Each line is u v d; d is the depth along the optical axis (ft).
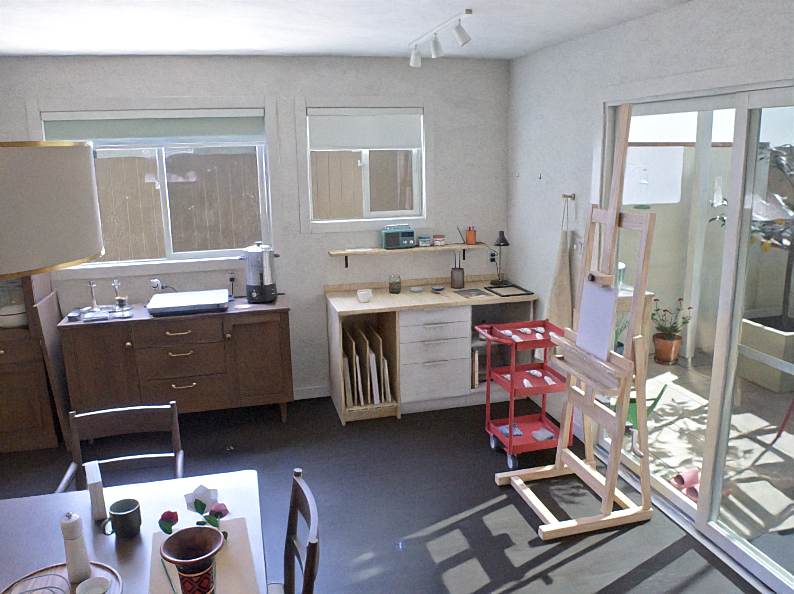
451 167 15.137
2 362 12.208
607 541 9.511
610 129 11.276
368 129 14.485
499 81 14.993
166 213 13.867
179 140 13.497
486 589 8.527
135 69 12.943
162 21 9.711
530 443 11.600
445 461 12.152
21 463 12.192
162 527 5.445
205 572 3.542
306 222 14.477
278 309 13.219
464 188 15.331
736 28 8.119
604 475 11.474
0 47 11.235
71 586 4.861
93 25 9.771
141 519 5.784
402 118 14.631
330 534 9.859
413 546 9.521
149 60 12.975
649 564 8.933
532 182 14.273
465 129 15.029
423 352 13.954
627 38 10.432
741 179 8.327
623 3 9.055
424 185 15.060
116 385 12.750
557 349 12.924
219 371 13.212
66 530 4.798
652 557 9.087
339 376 13.761
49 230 3.152
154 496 6.396
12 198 2.968
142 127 13.252
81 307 13.649
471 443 12.881
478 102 14.971
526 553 9.286
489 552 9.335
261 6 8.949
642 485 9.890
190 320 12.839
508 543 9.541
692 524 9.828
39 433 12.673
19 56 12.331
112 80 12.874
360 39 11.856
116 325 12.483
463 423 13.837
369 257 15.086
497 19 10.191
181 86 13.243
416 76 14.469
